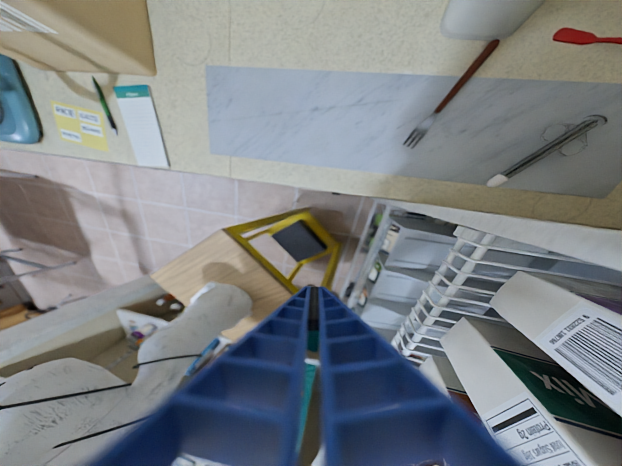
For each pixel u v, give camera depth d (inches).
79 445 8.74
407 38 11.17
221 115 14.94
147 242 71.69
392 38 11.30
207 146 16.37
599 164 11.79
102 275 86.95
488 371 4.73
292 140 14.70
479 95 11.52
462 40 10.77
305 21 11.73
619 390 2.96
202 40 13.19
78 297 100.05
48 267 79.28
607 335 3.25
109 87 15.86
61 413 8.82
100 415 9.57
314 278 63.25
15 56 14.48
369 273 21.83
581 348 3.50
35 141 19.07
